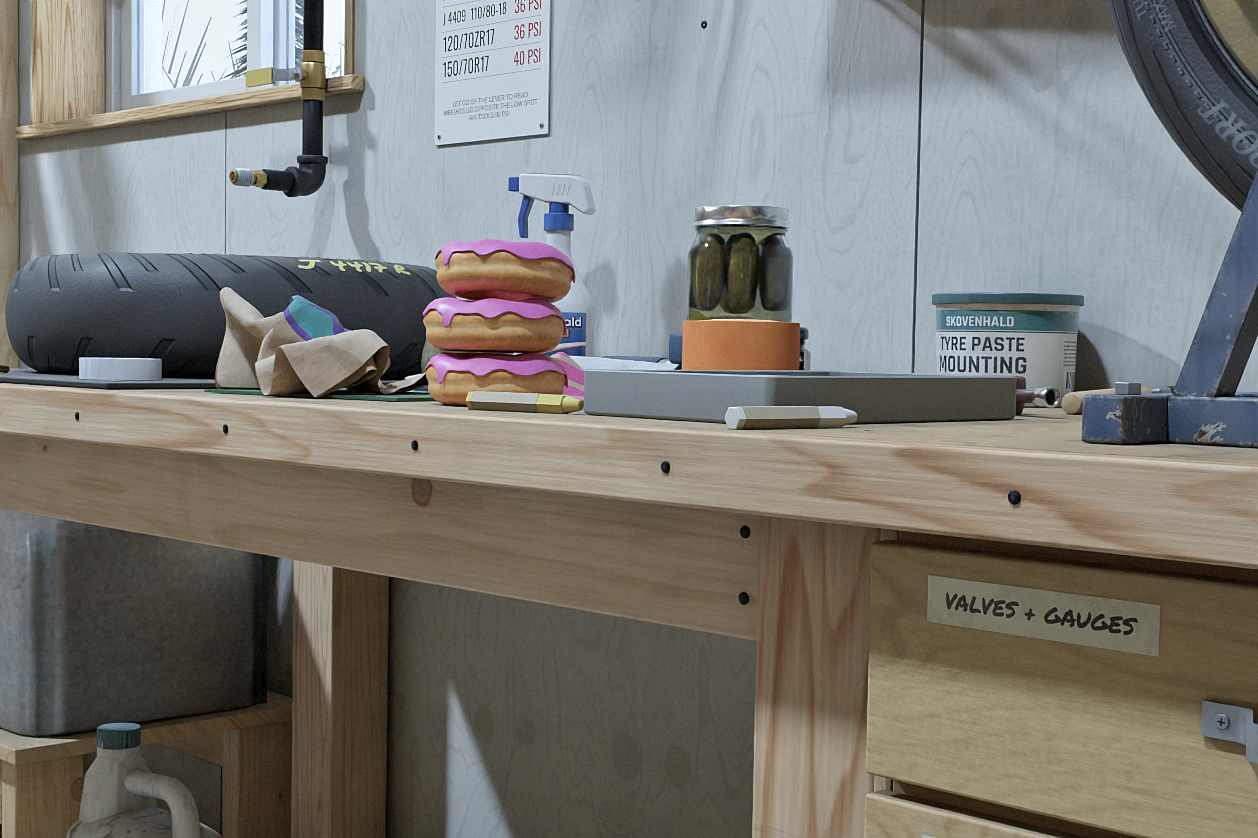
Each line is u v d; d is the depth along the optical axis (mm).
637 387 1121
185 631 2293
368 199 2306
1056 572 857
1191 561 775
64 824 2195
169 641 2278
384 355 1390
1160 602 818
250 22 2733
